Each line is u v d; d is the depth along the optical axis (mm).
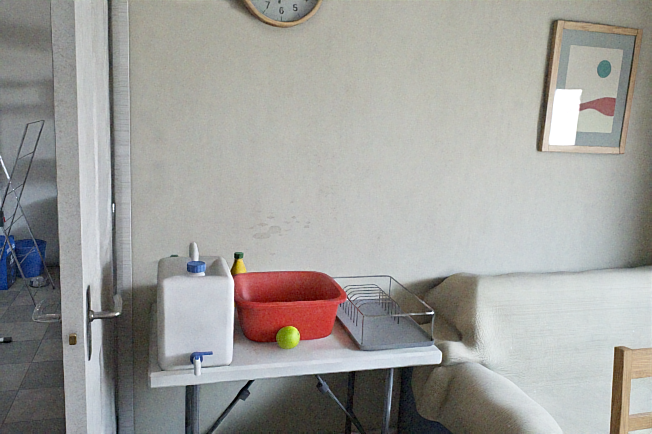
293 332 1709
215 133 2021
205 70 1969
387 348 1759
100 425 1521
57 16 1002
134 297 2057
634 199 2587
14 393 2800
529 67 2309
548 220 2481
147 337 2099
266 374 1625
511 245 2454
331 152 2151
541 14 2276
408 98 2193
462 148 2298
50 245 4770
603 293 2231
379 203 2247
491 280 2140
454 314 2107
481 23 2214
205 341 1553
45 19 4432
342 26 2069
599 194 2528
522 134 2361
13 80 4455
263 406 2284
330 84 2099
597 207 2539
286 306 1713
